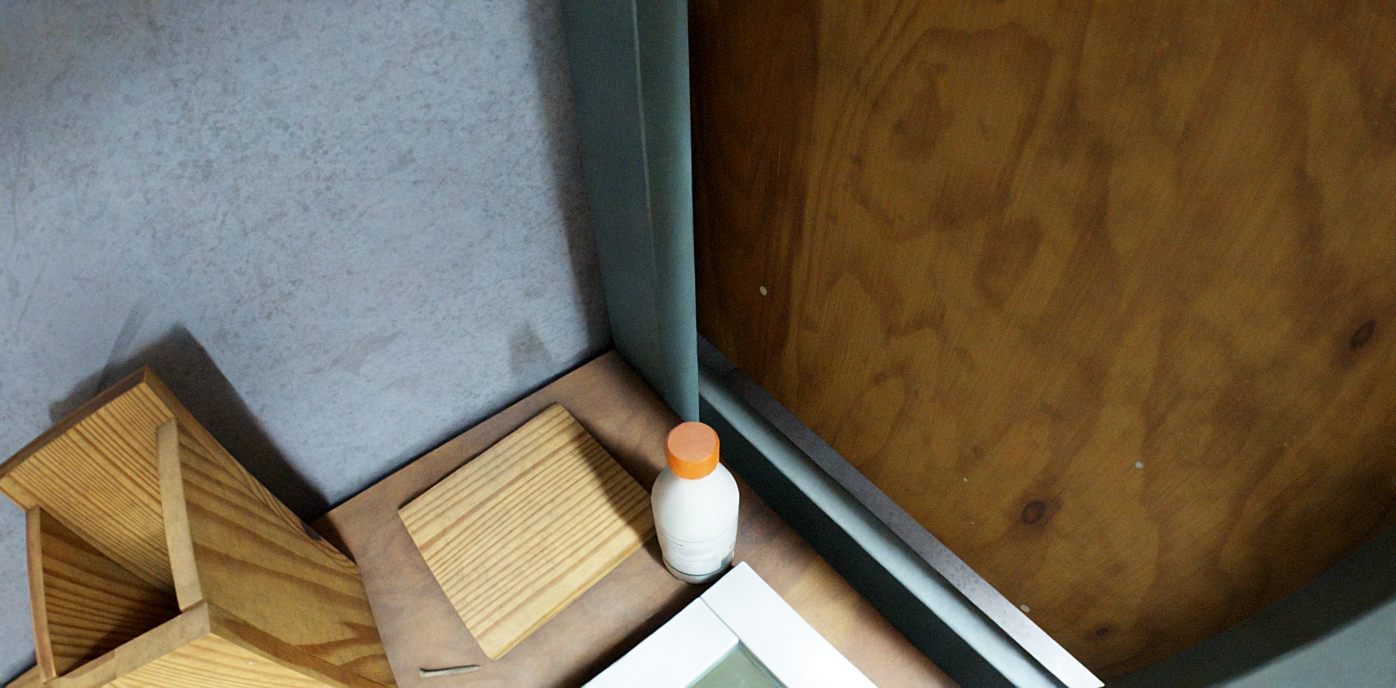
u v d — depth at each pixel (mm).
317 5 227
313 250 312
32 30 109
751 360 458
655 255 372
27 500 144
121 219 204
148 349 252
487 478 414
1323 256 107
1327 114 88
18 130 128
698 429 284
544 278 468
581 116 353
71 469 162
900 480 368
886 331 312
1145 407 193
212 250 259
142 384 179
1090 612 263
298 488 399
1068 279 202
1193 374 168
